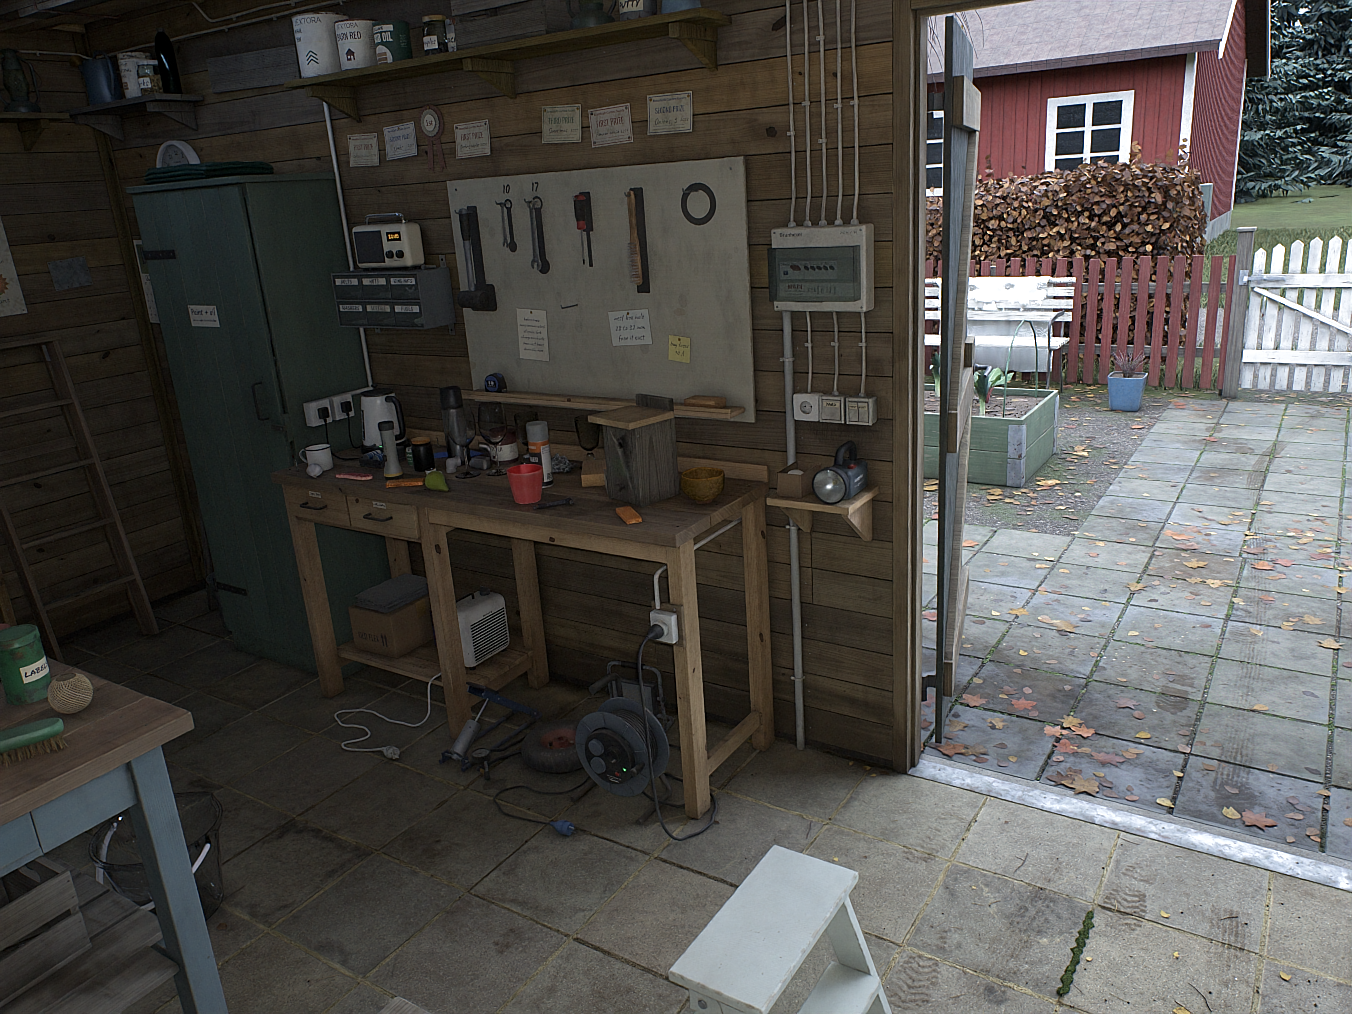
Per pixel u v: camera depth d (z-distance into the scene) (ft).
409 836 9.579
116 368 14.768
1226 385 23.764
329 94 11.080
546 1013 7.406
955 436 9.398
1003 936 7.828
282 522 12.340
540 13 8.978
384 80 10.940
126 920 7.506
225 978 7.965
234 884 9.072
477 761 10.534
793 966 5.223
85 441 13.957
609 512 9.264
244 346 11.723
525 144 10.311
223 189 11.101
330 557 12.470
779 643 10.394
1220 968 7.383
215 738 11.627
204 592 16.147
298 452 11.910
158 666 13.602
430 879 8.954
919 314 8.723
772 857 6.061
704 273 9.517
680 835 9.316
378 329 12.307
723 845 9.135
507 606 12.517
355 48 10.427
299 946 8.259
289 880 9.074
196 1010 7.140
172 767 11.077
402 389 12.406
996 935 7.843
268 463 12.140
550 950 8.021
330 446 11.449
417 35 10.665
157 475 15.469
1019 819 9.199
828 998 5.778
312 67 10.751
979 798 9.546
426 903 8.652
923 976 7.501
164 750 11.442
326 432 12.002
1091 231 26.619
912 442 9.053
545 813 9.785
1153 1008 7.080
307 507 11.180
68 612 14.586
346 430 12.456
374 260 11.479
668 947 7.959
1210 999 7.120
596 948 8.009
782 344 9.374
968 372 11.044
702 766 9.463
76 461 14.441
